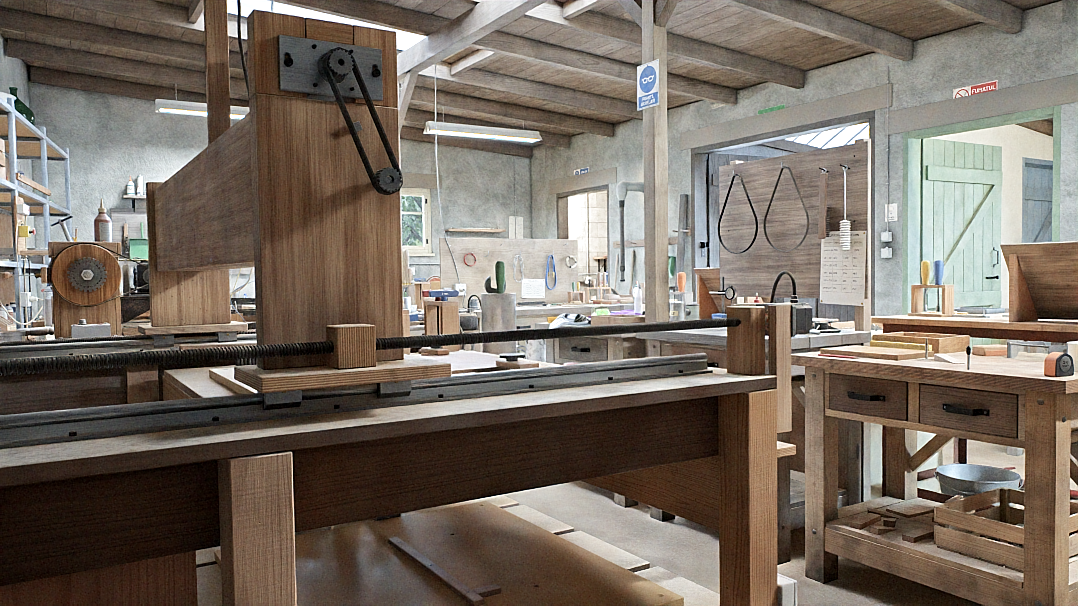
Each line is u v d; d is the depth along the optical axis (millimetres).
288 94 981
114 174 7704
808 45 5902
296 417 1005
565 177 9508
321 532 1806
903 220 5818
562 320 4074
